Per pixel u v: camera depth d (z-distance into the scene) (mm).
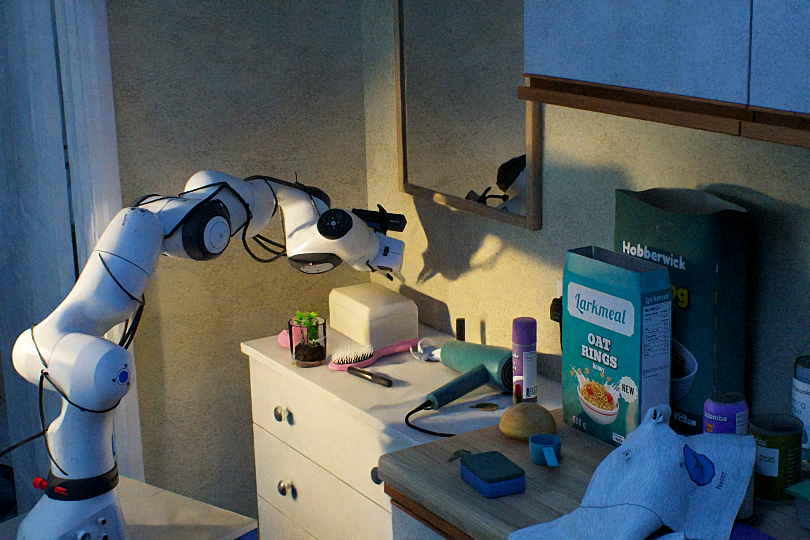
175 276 3095
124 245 2450
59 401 3297
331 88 3207
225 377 3214
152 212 2521
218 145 3086
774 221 2220
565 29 2081
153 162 3013
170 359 3130
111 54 2915
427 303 3163
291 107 3163
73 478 2434
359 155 3283
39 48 2962
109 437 2457
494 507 2003
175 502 2670
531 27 2151
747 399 2336
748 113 1809
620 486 1835
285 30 3115
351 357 2894
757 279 2272
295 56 3142
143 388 3110
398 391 2753
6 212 3548
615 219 2322
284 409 2978
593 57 2037
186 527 2561
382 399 2711
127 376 2368
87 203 2974
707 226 2143
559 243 2708
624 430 2181
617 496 1824
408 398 2713
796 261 2194
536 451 2139
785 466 1971
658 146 2423
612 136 2523
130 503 2671
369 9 3174
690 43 1863
